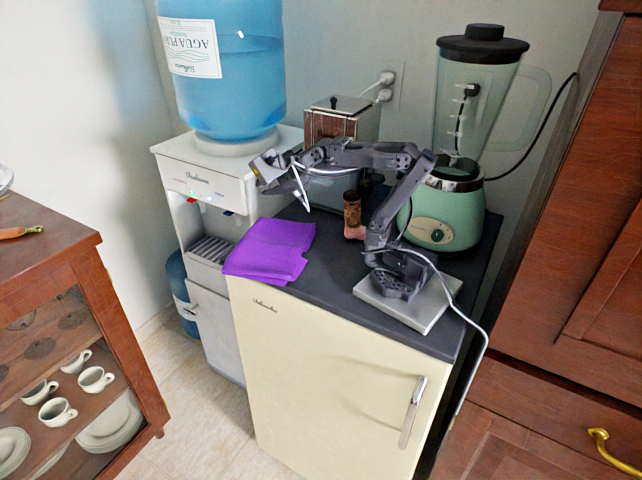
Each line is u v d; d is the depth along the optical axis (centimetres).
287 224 81.8
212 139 98.4
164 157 92.7
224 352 132.6
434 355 57.3
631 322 46.1
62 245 73.9
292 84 105.3
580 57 70.6
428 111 90.0
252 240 76.3
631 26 32.9
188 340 161.2
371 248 64.1
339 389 77.0
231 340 124.8
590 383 53.5
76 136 112.4
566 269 46.8
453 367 130.3
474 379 64.8
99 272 82.5
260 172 54.8
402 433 65.2
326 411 84.8
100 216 127.0
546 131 79.6
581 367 52.9
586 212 42.4
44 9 96.1
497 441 70.9
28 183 105.1
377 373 67.5
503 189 90.4
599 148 38.7
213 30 71.9
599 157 39.1
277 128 98.1
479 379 64.2
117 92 119.1
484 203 72.2
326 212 88.7
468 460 77.7
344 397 77.6
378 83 85.6
